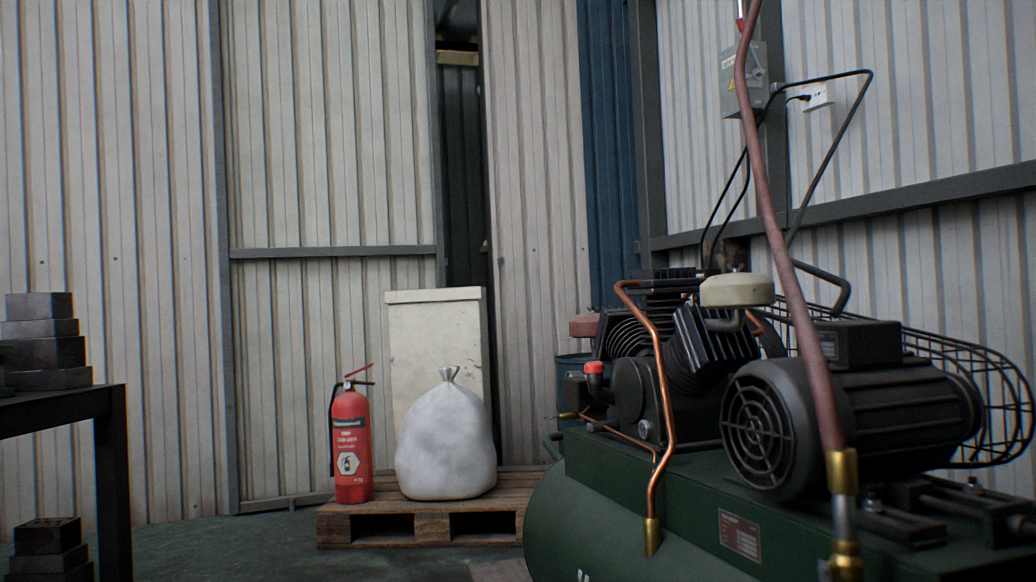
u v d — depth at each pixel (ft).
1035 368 6.045
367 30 10.436
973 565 2.264
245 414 9.807
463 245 16.124
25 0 9.147
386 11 10.533
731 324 3.686
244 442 9.752
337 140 10.255
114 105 9.431
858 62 7.667
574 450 4.909
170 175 9.669
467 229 16.221
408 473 8.171
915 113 6.991
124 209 9.429
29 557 5.185
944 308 6.842
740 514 3.158
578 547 4.386
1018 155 6.089
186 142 9.696
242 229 9.822
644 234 11.470
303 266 10.108
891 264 7.338
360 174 10.402
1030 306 6.063
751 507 3.082
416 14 10.675
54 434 9.102
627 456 4.167
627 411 4.368
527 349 11.161
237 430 9.715
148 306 9.484
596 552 4.174
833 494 2.347
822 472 2.701
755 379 3.174
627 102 11.848
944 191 6.344
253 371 9.800
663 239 10.921
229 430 9.563
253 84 9.912
